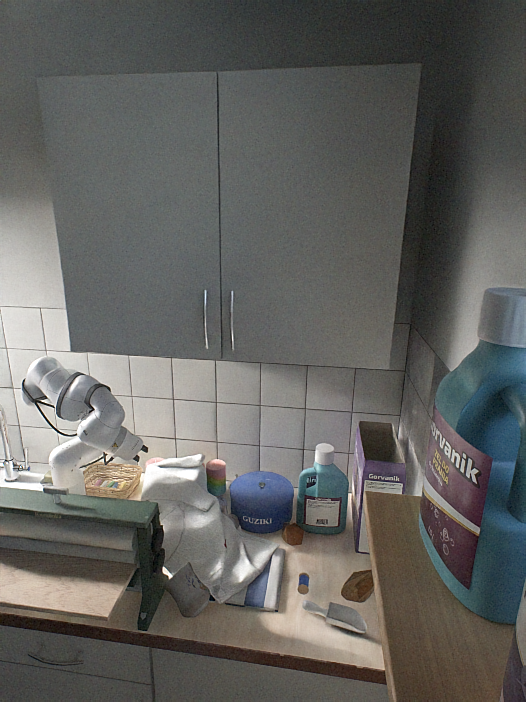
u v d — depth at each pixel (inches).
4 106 50.08
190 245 38.66
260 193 36.51
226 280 39.08
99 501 39.16
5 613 39.86
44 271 55.19
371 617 39.74
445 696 11.99
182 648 37.70
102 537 38.22
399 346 51.18
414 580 15.78
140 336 41.93
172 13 44.87
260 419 56.67
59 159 38.23
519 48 24.88
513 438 14.43
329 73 33.28
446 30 41.60
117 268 40.30
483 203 29.05
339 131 34.30
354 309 38.11
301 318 39.05
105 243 39.79
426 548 17.00
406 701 11.85
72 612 33.37
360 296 37.71
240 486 53.02
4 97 49.80
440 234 39.41
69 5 46.11
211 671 39.06
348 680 36.94
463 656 13.09
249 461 58.67
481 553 13.72
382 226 35.82
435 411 16.44
